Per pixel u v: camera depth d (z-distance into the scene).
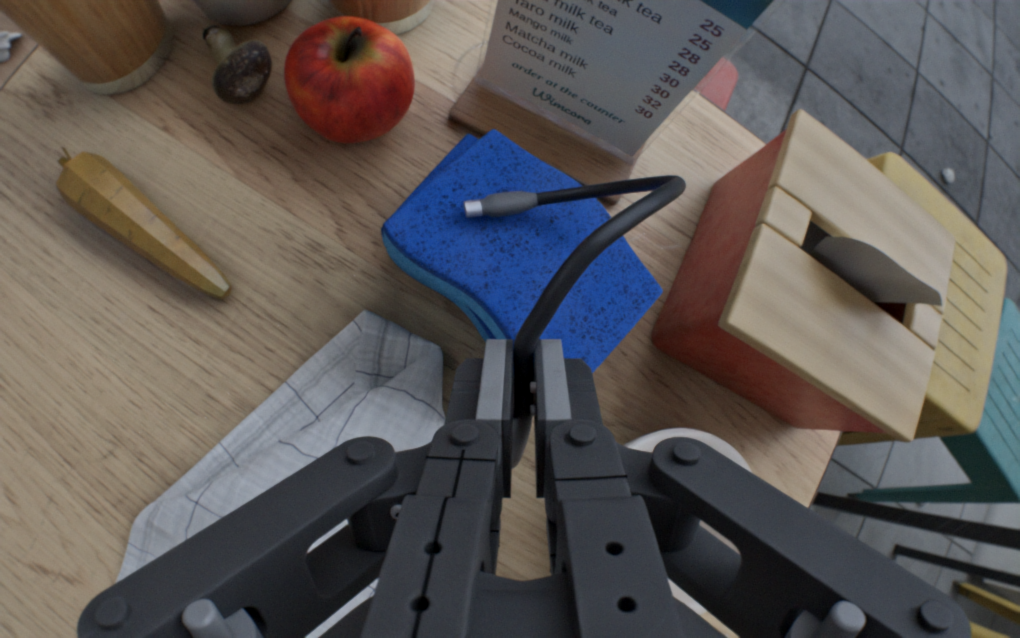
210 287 0.240
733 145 0.324
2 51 0.390
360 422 0.239
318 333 0.260
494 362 0.121
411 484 0.090
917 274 0.232
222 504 0.219
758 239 0.214
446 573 0.062
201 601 0.060
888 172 0.547
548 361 0.122
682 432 0.240
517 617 0.062
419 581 0.060
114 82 0.242
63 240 0.238
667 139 0.314
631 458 0.096
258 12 0.263
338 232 0.269
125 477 0.230
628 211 0.124
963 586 1.111
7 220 0.232
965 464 0.739
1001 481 0.694
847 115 1.282
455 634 0.054
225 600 0.064
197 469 0.237
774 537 0.071
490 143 0.206
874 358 0.218
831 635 0.057
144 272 0.246
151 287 0.246
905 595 0.058
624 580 0.060
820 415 0.255
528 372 0.128
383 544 0.092
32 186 0.237
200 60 0.266
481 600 0.064
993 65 1.536
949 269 0.238
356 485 0.083
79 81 0.250
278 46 0.276
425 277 0.211
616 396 0.285
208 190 0.258
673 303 0.280
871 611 0.057
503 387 0.112
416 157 0.283
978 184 1.380
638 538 0.067
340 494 0.081
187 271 0.235
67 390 0.229
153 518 0.219
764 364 0.230
